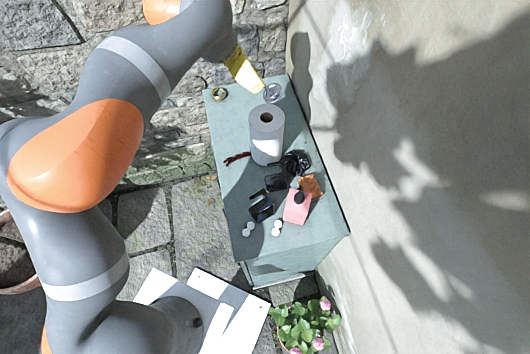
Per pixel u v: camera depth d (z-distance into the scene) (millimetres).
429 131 519
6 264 1540
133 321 565
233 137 1200
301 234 999
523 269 395
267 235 1001
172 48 489
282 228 1011
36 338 1690
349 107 818
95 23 1042
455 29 420
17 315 1752
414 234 635
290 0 1129
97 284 463
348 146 883
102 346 526
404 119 583
